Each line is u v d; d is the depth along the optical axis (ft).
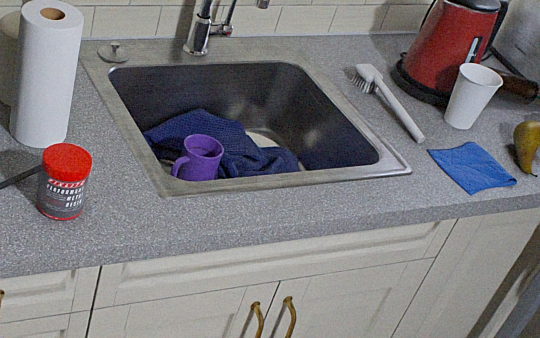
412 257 5.467
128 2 5.610
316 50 6.197
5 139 4.643
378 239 5.190
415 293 5.809
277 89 6.087
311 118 5.881
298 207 4.669
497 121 5.878
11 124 4.647
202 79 5.796
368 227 4.827
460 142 5.557
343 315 5.646
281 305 5.282
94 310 4.636
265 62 5.913
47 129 4.564
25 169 4.472
